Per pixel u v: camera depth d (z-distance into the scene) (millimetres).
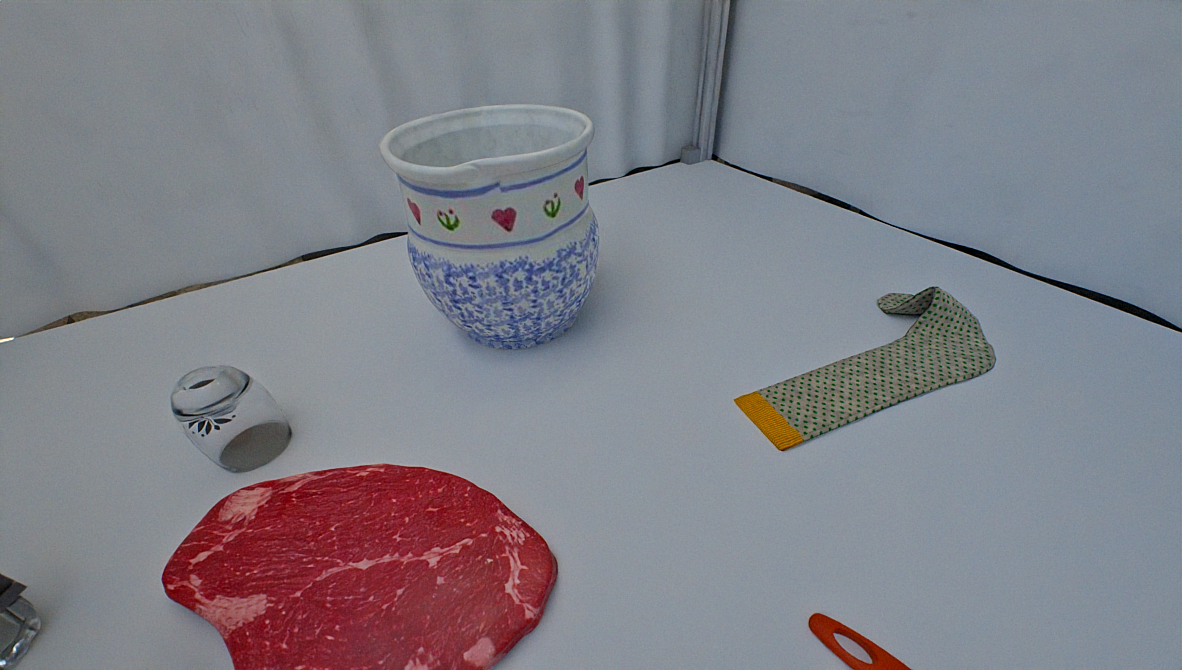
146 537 357
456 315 458
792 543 331
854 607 297
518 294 428
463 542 323
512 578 304
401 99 655
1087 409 412
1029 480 361
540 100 746
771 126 816
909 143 638
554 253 424
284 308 594
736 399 431
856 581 309
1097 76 479
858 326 515
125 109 519
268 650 277
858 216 721
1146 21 439
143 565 340
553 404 445
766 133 829
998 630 284
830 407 418
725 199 793
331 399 463
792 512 349
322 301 602
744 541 334
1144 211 487
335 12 563
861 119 694
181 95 536
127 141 535
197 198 593
